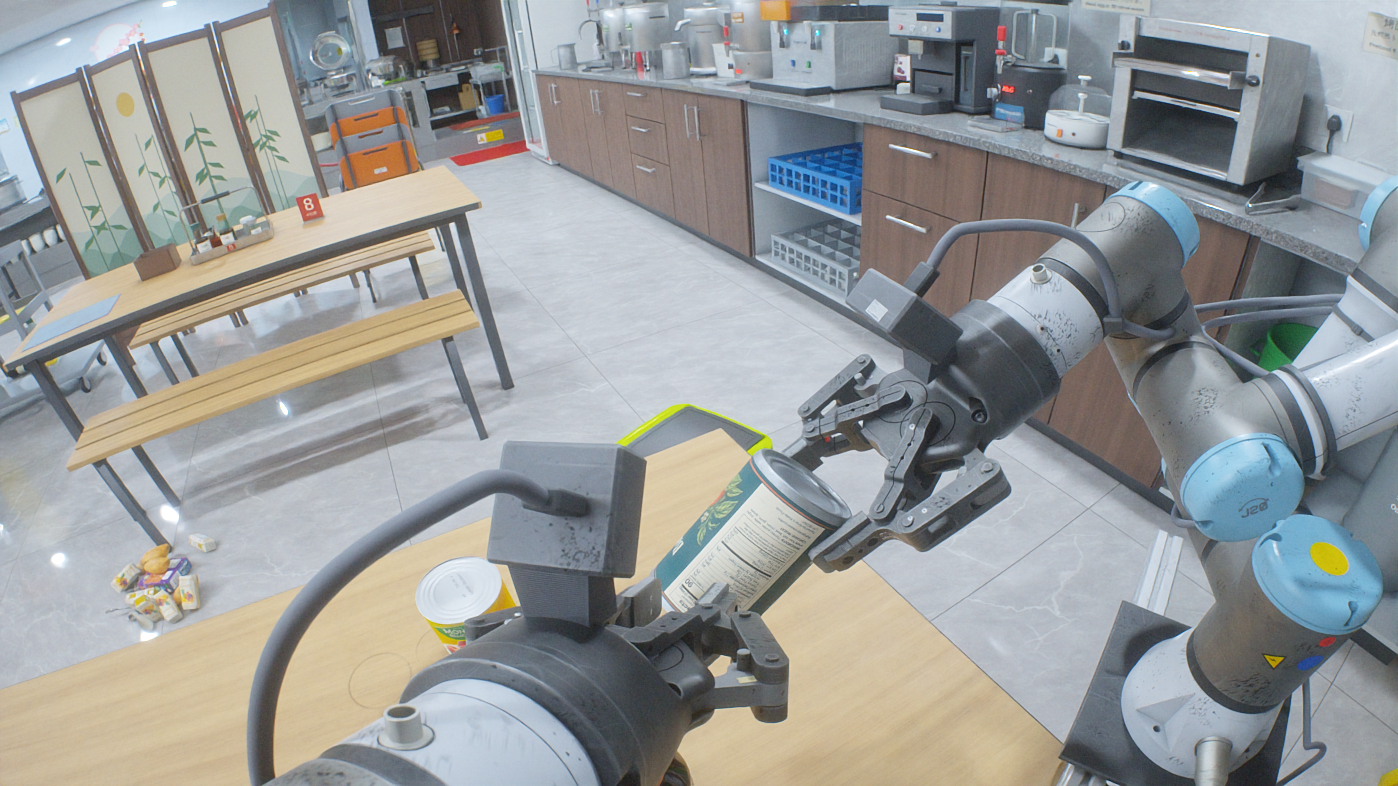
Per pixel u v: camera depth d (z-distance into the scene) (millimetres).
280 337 2885
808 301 2706
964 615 1346
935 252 304
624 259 3261
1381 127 1019
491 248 3607
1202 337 329
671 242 3413
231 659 541
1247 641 302
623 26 3577
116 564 1588
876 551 1539
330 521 1752
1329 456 238
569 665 162
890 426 350
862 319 2471
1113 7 1539
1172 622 468
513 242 3654
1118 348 356
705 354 2400
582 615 186
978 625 1317
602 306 2814
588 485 188
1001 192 1581
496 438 2054
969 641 1285
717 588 301
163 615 1383
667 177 3319
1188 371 305
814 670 523
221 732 467
